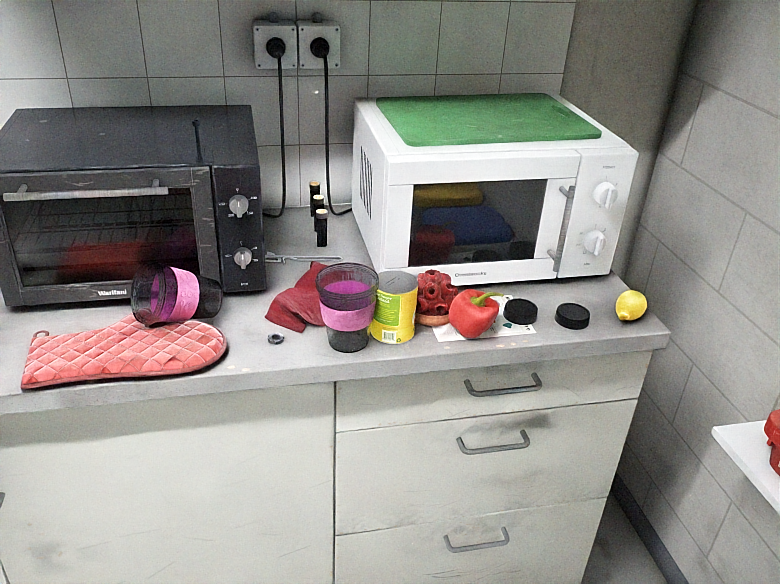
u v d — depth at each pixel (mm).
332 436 1233
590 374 1285
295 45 1354
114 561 1286
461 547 1424
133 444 1149
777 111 1343
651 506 1880
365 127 1327
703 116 1556
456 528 1445
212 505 1262
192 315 1143
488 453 1342
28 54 1315
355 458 1274
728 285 1516
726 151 1491
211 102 1432
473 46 1484
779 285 1370
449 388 1230
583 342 1197
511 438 1333
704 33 1533
